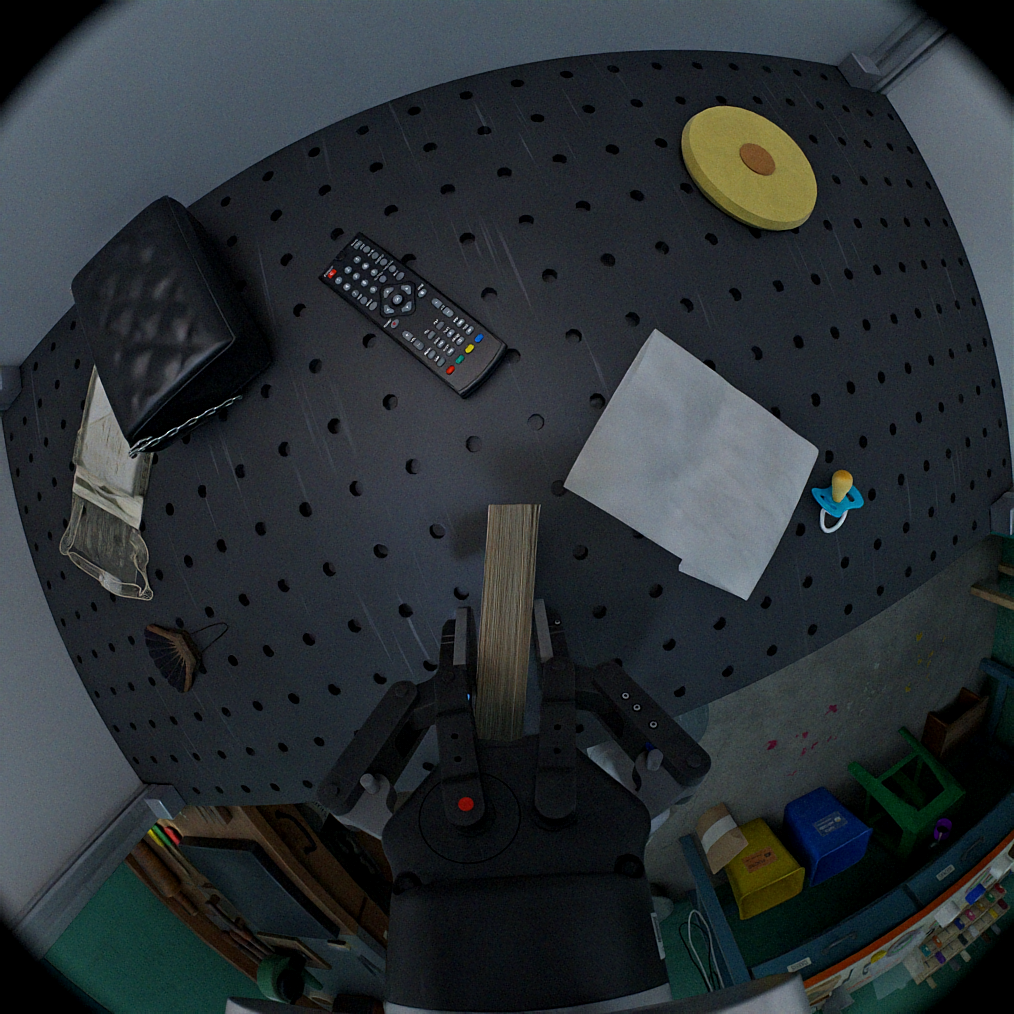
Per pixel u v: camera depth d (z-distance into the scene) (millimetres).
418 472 326
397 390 316
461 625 184
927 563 337
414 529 333
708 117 255
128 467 316
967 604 1114
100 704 372
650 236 296
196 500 330
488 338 290
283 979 557
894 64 184
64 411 315
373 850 1106
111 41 80
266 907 612
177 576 341
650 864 1269
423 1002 50
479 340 290
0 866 129
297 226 293
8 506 316
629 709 137
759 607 342
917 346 302
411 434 322
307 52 181
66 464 324
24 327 259
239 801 385
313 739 365
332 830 1050
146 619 349
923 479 323
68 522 334
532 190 290
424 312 287
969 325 293
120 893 512
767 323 305
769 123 252
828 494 317
